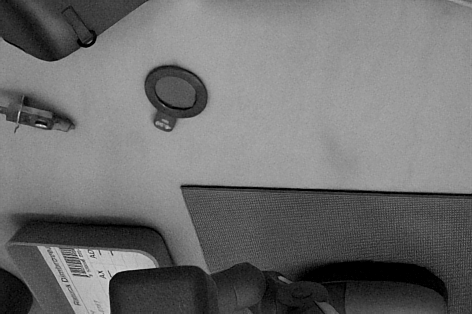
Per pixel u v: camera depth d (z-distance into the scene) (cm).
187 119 46.0
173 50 42.5
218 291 26.2
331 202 47.7
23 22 35.6
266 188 48.7
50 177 53.0
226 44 41.3
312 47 40.1
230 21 40.2
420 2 36.6
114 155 49.8
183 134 47.0
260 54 41.3
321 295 26.7
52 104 47.8
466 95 39.9
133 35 42.3
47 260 59.8
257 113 44.4
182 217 52.7
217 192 49.6
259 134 45.5
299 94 42.6
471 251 47.9
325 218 48.9
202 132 46.5
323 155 45.5
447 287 51.0
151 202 52.3
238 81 43.0
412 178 45.1
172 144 47.8
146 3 40.6
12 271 63.4
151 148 48.5
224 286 26.4
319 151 45.3
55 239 54.4
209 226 52.2
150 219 53.7
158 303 13.3
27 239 55.0
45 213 56.2
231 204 50.1
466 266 49.1
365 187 46.5
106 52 43.7
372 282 49.6
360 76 40.7
